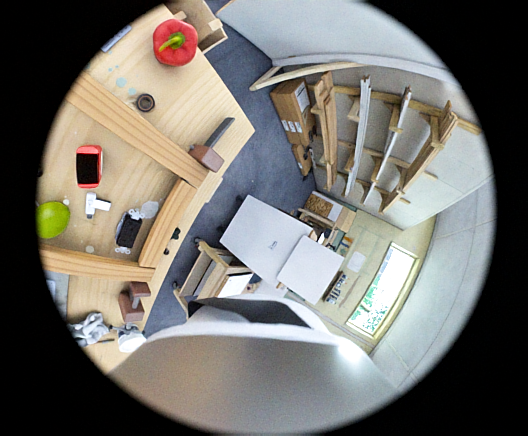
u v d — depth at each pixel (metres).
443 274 1.338
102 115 0.108
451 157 0.748
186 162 0.252
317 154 2.350
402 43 0.335
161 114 0.211
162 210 0.260
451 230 1.531
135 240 0.267
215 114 0.299
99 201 0.173
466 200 1.278
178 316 1.548
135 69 0.130
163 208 0.260
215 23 0.296
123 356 0.280
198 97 0.247
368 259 2.704
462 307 0.692
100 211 0.185
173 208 0.269
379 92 0.831
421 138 0.891
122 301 0.236
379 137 1.270
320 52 0.738
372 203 2.567
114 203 0.205
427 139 0.801
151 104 0.182
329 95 1.020
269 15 0.470
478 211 0.948
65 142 0.096
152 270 0.273
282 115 1.437
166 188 0.290
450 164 0.802
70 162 0.114
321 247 0.988
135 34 0.091
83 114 0.103
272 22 0.530
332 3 0.291
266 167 1.732
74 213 0.141
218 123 0.317
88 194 0.153
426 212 1.589
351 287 2.656
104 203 0.182
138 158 0.215
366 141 1.451
